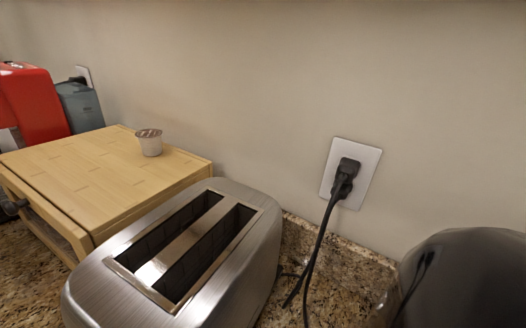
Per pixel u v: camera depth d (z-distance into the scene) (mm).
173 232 312
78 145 471
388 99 288
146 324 188
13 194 418
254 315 324
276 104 375
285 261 472
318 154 371
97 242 298
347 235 404
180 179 397
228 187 363
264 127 406
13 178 364
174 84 484
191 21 398
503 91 233
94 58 605
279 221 322
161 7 420
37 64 815
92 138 504
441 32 239
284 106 369
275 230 308
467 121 257
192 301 207
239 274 237
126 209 322
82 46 613
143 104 571
